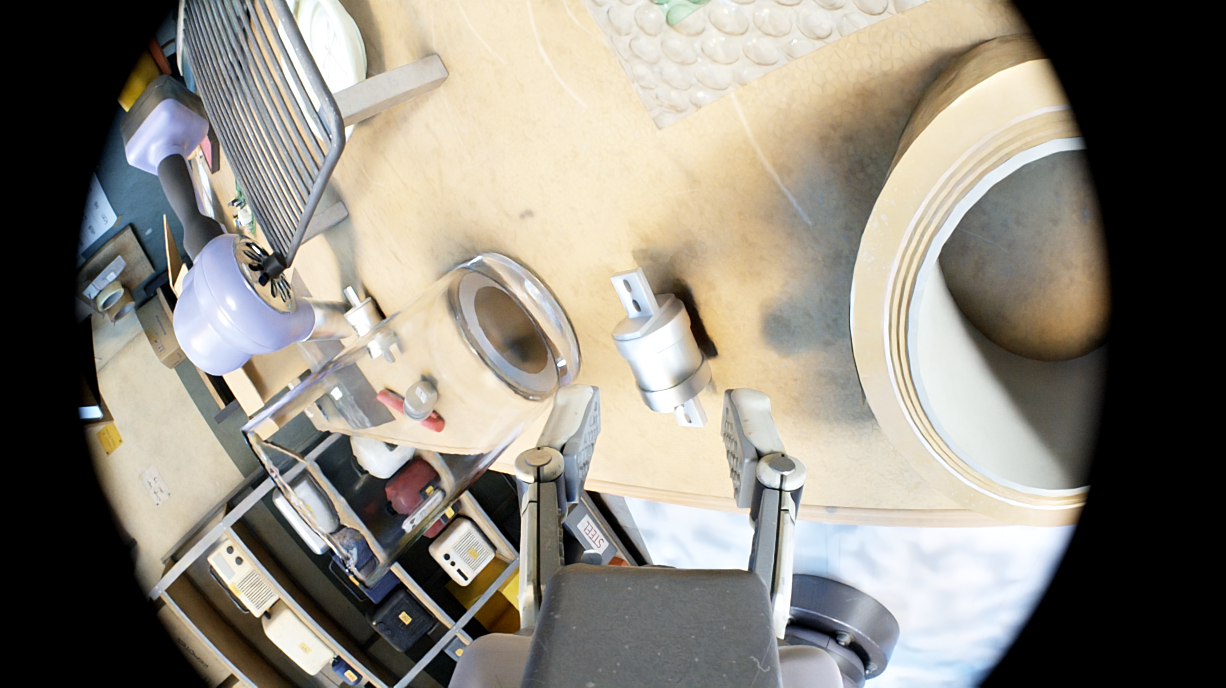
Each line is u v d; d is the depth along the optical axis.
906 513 0.170
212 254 0.258
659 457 0.258
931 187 0.071
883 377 0.096
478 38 0.177
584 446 0.128
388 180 0.280
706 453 0.231
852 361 0.154
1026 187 0.090
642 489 0.290
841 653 0.429
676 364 0.176
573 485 0.121
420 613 1.759
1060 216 0.085
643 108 0.153
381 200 0.299
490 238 0.246
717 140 0.144
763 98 0.127
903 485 0.165
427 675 2.031
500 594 2.338
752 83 0.126
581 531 2.237
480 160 0.217
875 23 0.096
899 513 0.173
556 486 0.113
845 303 0.145
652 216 0.176
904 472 0.161
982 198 0.100
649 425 0.248
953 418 0.094
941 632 0.407
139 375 1.438
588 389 0.146
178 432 1.530
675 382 0.178
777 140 0.132
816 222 0.138
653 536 0.683
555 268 0.226
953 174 0.067
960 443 0.091
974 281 0.113
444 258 0.286
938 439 0.094
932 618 0.406
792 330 0.164
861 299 0.091
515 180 0.210
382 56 0.219
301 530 1.501
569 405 0.138
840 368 0.159
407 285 0.341
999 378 0.106
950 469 0.095
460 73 0.194
